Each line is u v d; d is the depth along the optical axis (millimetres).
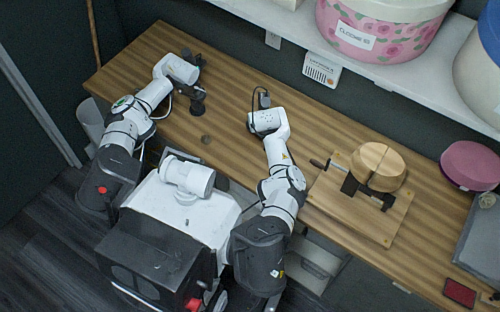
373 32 911
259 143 1605
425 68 988
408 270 1353
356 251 1382
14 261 2209
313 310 2127
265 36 1630
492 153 1328
